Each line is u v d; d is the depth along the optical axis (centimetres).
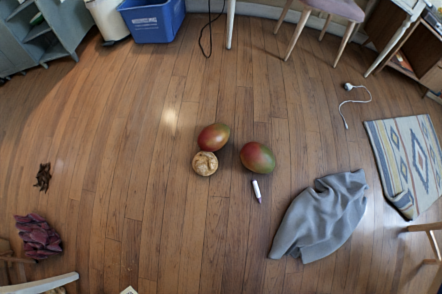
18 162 73.3
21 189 67.5
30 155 75.1
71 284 52.5
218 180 72.3
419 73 73.5
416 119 83.1
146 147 77.1
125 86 89.0
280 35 104.2
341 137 78.7
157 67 93.1
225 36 102.2
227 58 94.9
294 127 80.3
